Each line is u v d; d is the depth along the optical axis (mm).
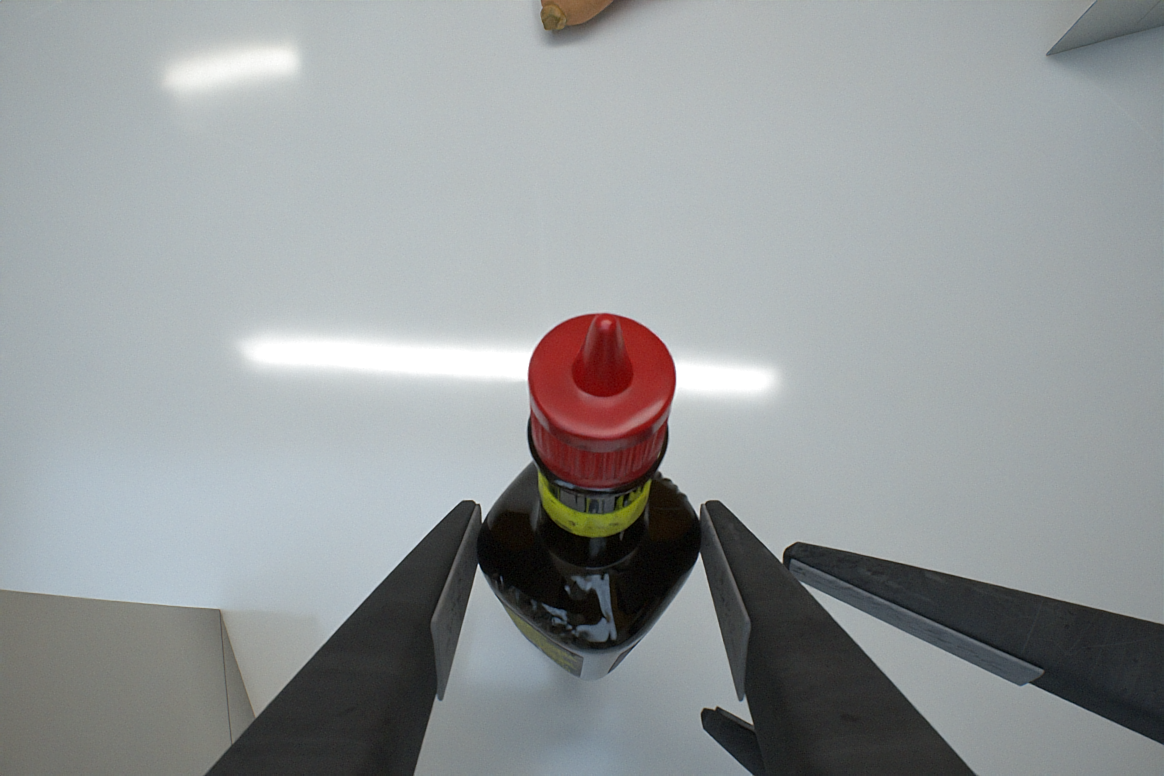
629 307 305
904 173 343
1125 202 358
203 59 318
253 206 299
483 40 337
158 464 265
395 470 275
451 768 247
